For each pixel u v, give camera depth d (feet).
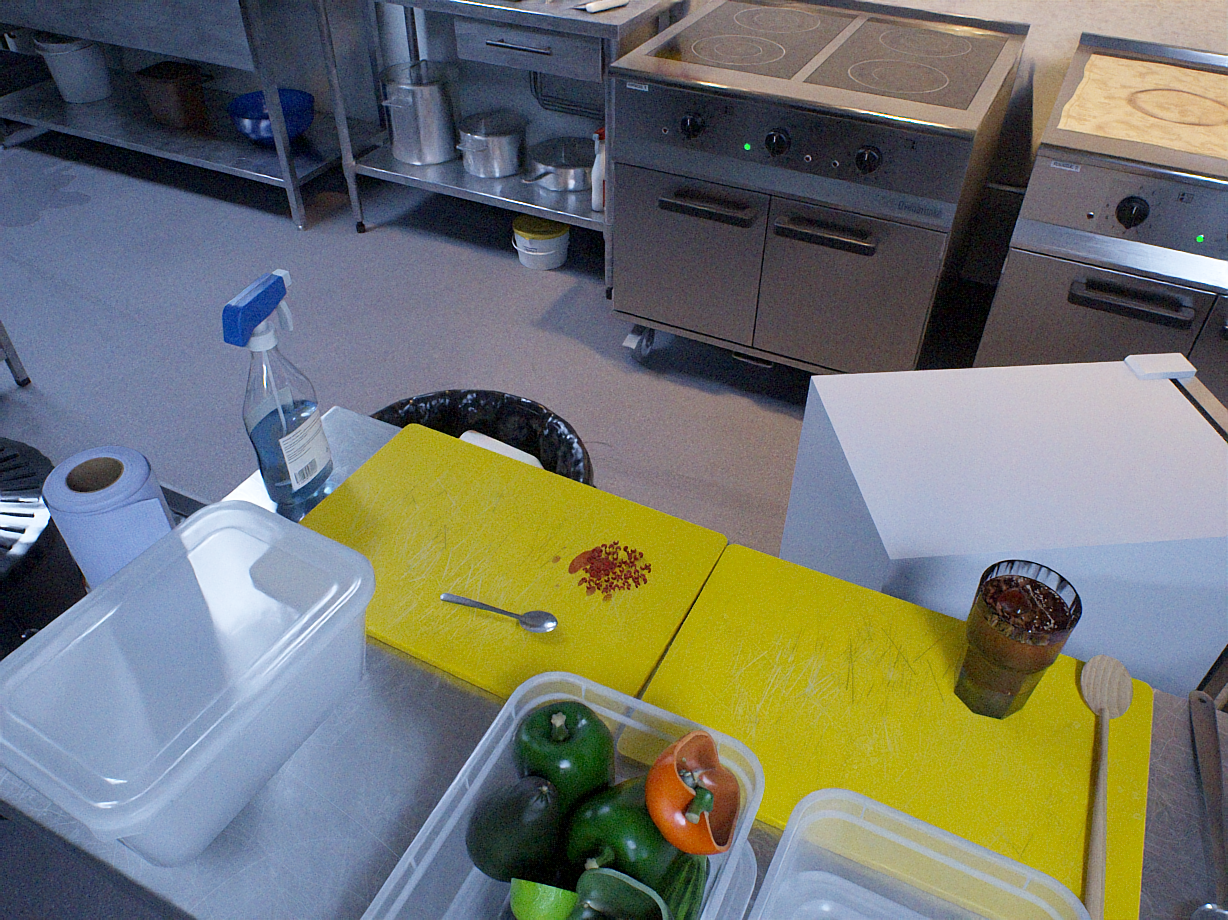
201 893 2.493
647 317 9.042
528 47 8.876
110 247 11.323
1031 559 3.731
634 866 2.126
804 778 2.732
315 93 12.957
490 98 11.741
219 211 12.075
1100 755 2.756
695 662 3.045
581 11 8.770
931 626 3.168
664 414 8.929
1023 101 9.046
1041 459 4.111
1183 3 8.008
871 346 8.130
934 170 7.041
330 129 12.489
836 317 8.115
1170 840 2.635
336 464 3.825
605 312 10.300
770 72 7.521
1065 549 3.711
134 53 14.064
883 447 4.160
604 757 2.341
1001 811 2.658
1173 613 4.074
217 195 12.432
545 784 2.175
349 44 12.206
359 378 9.316
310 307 10.316
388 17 11.694
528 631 3.133
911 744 2.821
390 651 3.112
